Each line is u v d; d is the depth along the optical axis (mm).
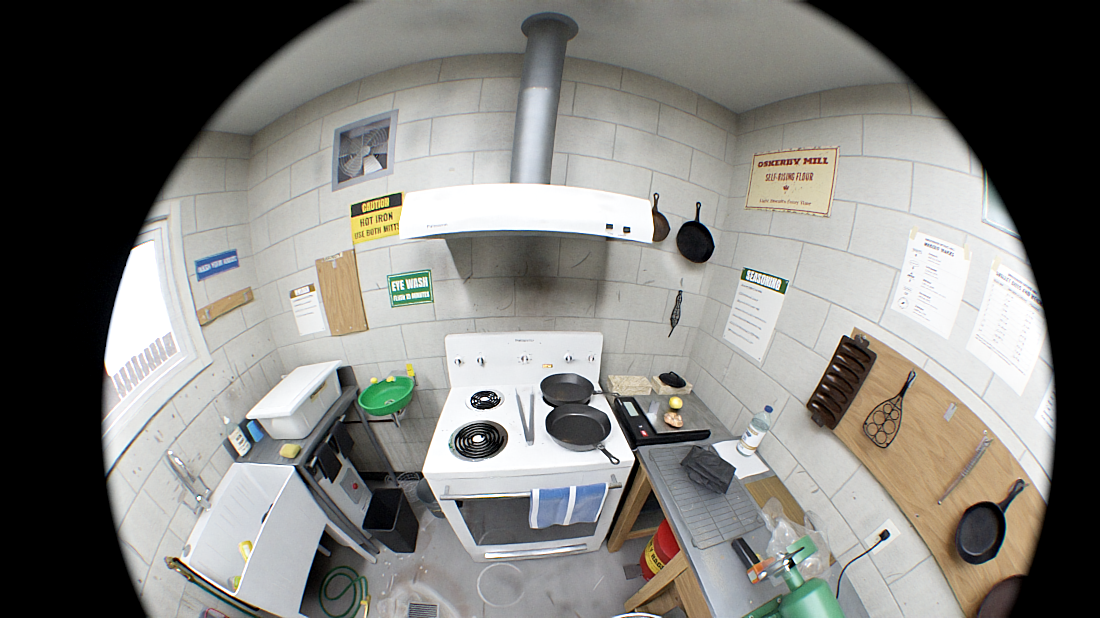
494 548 1187
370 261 840
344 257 766
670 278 1201
